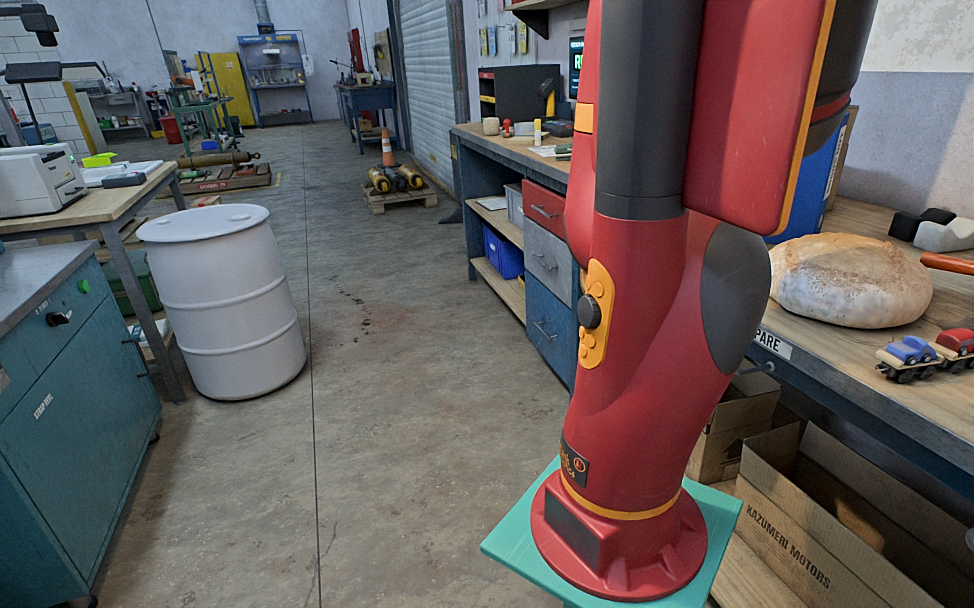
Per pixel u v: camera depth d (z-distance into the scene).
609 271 0.444
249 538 1.545
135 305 1.959
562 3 2.369
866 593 0.911
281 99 12.074
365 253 3.767
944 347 0.622
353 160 7.306
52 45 2.169
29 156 1.724
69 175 1.962
